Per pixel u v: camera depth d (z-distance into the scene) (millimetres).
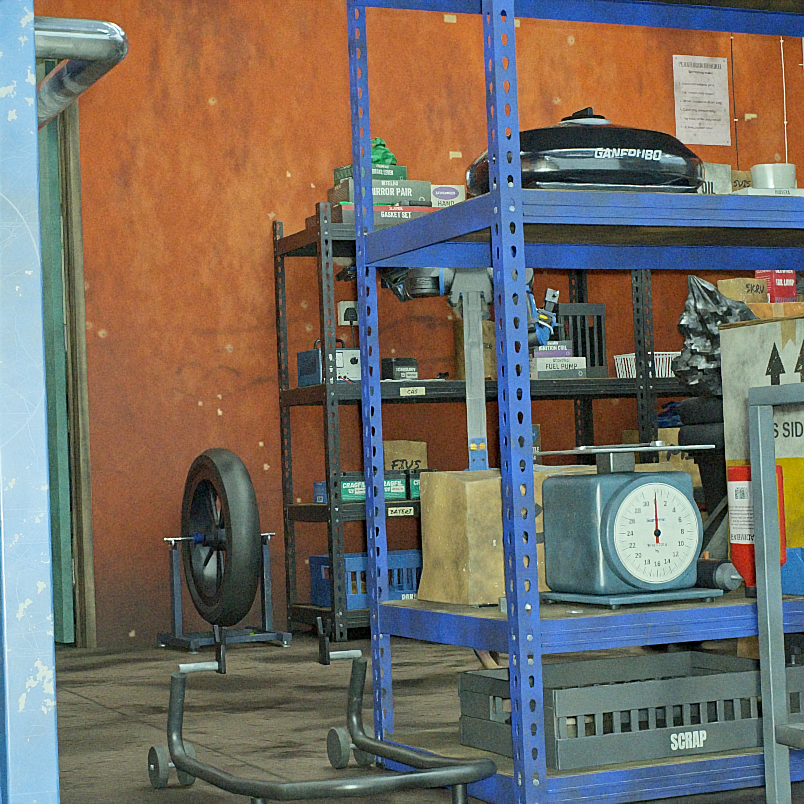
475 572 3292
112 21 6316
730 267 3832
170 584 6300
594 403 7004
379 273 6396
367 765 3487
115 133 6300
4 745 985
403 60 6752
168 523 6308
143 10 6362
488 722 3201
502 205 2942
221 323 6420
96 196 6263
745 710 3349
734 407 3655
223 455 5959
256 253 6485
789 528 3492
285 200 6539
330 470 6053
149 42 6365
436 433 6731
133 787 3342
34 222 1000
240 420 6431
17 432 991
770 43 7412
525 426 2939
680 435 5860
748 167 7340
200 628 6335
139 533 6265
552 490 3230
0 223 993
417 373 6590
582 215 3001
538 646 2929
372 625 3464
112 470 6238
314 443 6538
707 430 5721
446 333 6768
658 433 6692
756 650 4817
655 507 3126
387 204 6273
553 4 3693
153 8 6377
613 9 3749
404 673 5034
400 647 5774
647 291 6577
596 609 3080
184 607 6316
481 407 6008
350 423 6597
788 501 3493
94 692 4873
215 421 6394
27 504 991
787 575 3250
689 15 3822
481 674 3321
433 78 6797
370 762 3472
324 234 6085
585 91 7055
